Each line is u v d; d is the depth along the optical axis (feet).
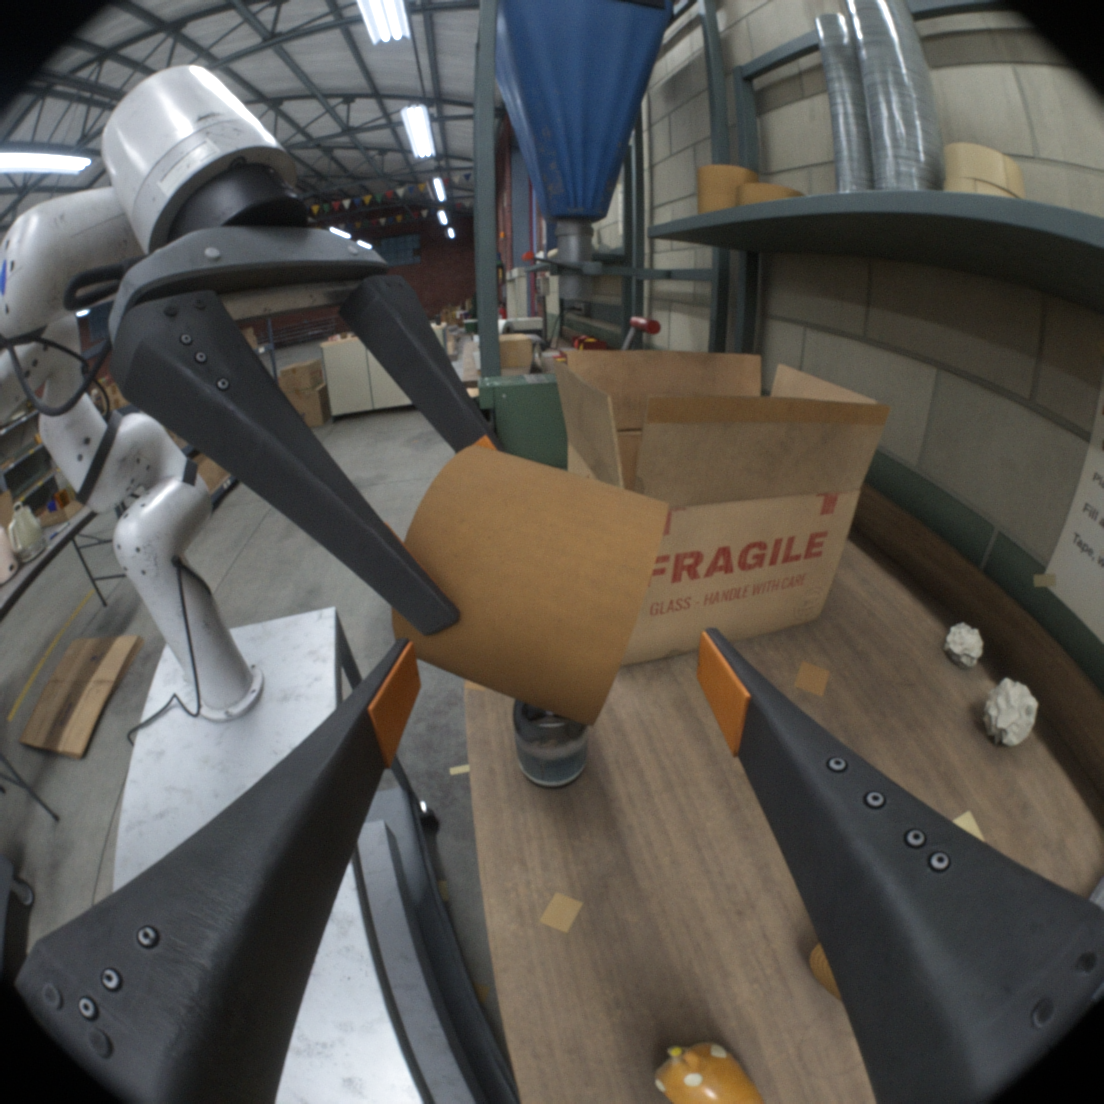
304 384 14.304
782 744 0.234
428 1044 1.355
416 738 4.553
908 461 2.231
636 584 0.420
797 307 2.968
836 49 0.950
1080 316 0.788
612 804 1.225
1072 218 0.316
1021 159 0.654
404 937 1.991
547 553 0.433
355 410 15.230
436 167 30.599
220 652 1.597
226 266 0.321
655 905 0.937
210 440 0.319
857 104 1.127
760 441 1.290
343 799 0.226
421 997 1.640
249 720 1.665
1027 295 1.067
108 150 0.221
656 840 1.111
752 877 0.969
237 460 0.337
